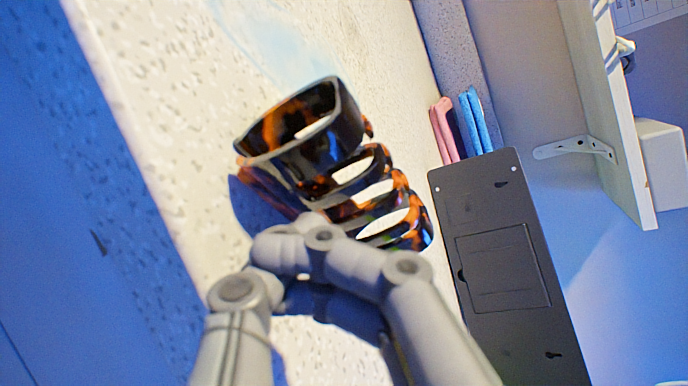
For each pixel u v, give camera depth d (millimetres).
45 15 87
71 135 98
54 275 180
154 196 92
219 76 123
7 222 182
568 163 617
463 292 345
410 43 495
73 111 94
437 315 61
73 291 177
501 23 593
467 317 342
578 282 671
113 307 167
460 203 351
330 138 97
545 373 308
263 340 68
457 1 587
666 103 542
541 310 312
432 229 147
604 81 433
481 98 617
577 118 592
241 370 59
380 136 266
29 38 92
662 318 633
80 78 89
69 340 195
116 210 100
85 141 96
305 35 194
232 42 134
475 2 599
